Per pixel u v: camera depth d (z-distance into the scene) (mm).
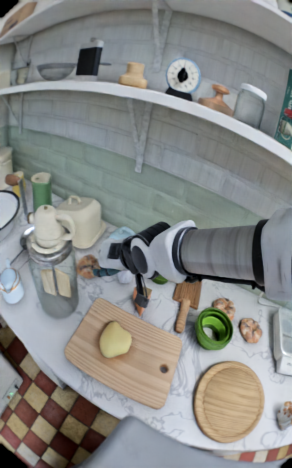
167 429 334
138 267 336
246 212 624
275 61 374
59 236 404
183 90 372
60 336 452
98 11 446
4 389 634
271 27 252
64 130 754
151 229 336
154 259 302
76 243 707
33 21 375
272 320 637
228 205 639
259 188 574
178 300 631
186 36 444
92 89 394
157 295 640
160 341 499
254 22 281
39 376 944
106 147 722
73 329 480
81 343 440
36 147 861
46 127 783
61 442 653
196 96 529
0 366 621
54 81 453
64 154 811
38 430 644
